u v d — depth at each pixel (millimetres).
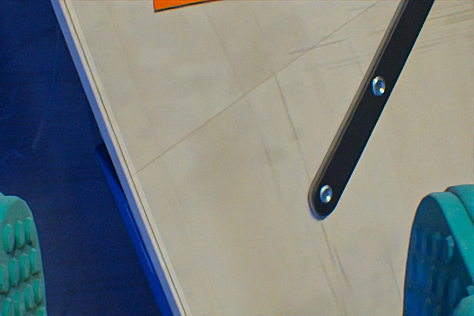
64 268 1153
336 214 275
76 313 1174
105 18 228
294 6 253
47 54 1084
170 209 248
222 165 253
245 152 256
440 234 82
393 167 282
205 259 257
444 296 79
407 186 287
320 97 264
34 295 92
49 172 1117
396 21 266
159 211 247
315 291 278
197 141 248
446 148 292
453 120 291
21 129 1087
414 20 268
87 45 227
